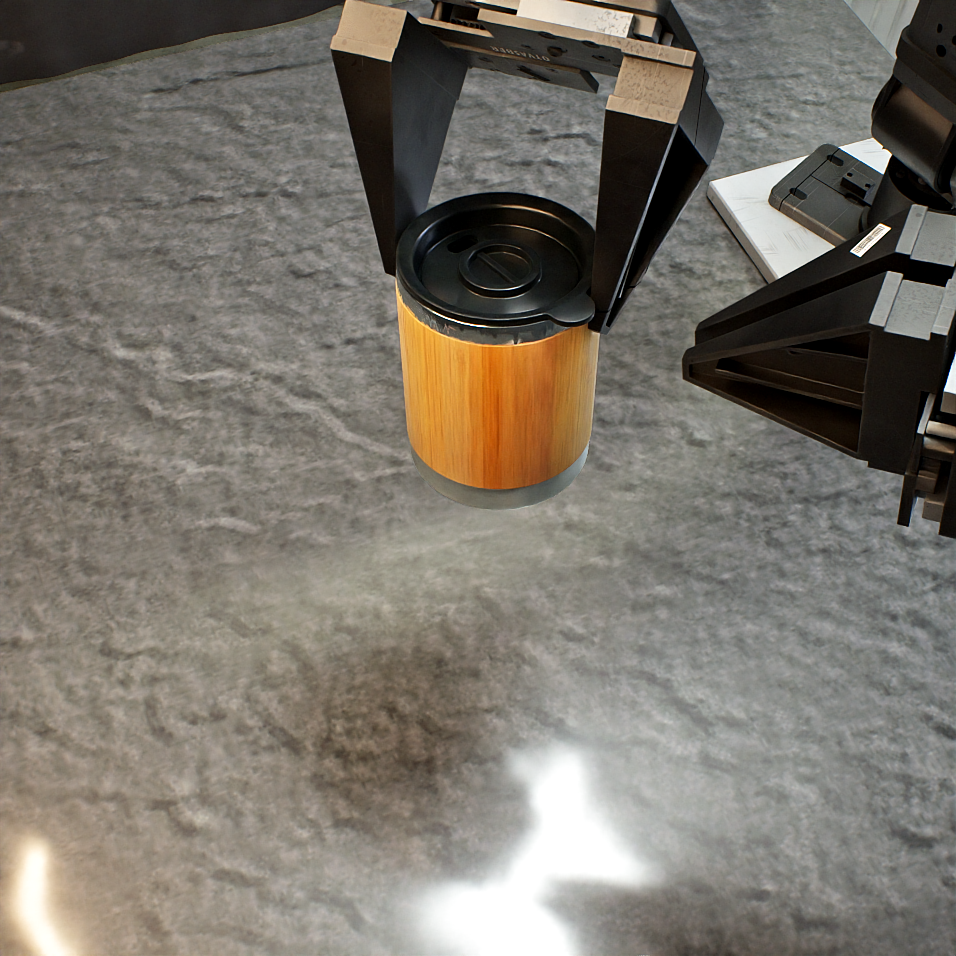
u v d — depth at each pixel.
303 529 0.832
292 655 0.786
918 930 0.716
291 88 1.047
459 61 0.550
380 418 0.881
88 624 0.789
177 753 0.749
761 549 0.841
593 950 0.703
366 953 0.696
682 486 0.864
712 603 0.819
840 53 1.104
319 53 1.071
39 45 1.016
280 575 0.814
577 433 0.571
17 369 0.887
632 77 0.470
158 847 0.720
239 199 0.980
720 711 0.780
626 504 0.854
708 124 0.504
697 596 0.821
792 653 0.803
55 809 0.728
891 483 0.873
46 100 1.027
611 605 0.814
